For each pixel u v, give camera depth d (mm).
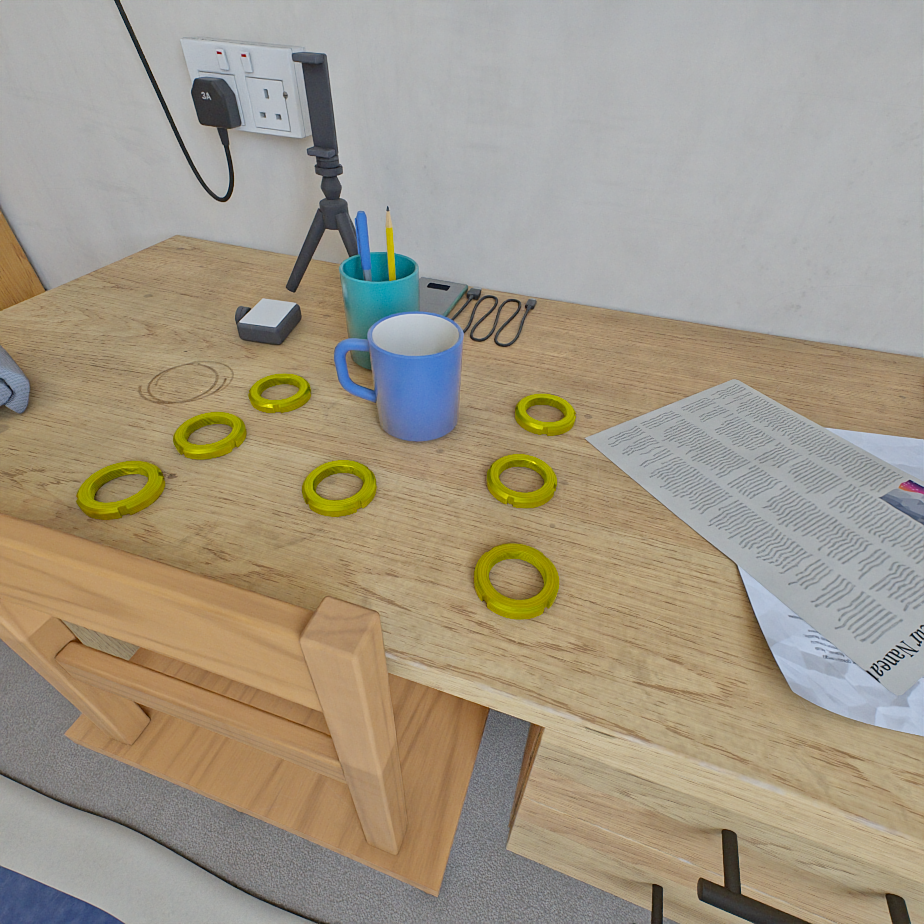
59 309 644
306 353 589
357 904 812
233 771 538
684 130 570
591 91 573
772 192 580
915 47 485
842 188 561
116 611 315
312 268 766
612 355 607
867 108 518
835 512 427
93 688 486
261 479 437
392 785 391
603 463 466
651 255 657
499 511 418
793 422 518
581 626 344
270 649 279
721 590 369
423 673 325
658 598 362
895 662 333
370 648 259
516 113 608
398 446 474
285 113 652
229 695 594
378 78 630
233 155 749
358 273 555
